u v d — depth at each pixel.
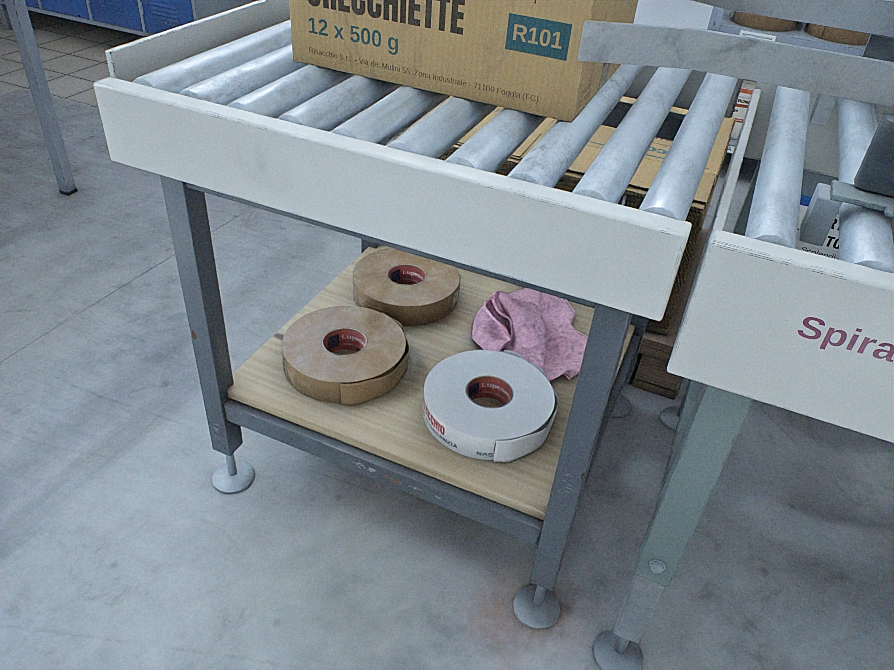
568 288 0.759
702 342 0.729
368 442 1.159
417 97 0.919
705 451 0.828
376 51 0.916
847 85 0.714
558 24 0.807
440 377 1.221
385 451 1.146
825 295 0.650
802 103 0.984
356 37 0.917
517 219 0.739
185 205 0.995
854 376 0.682
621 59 0.760
